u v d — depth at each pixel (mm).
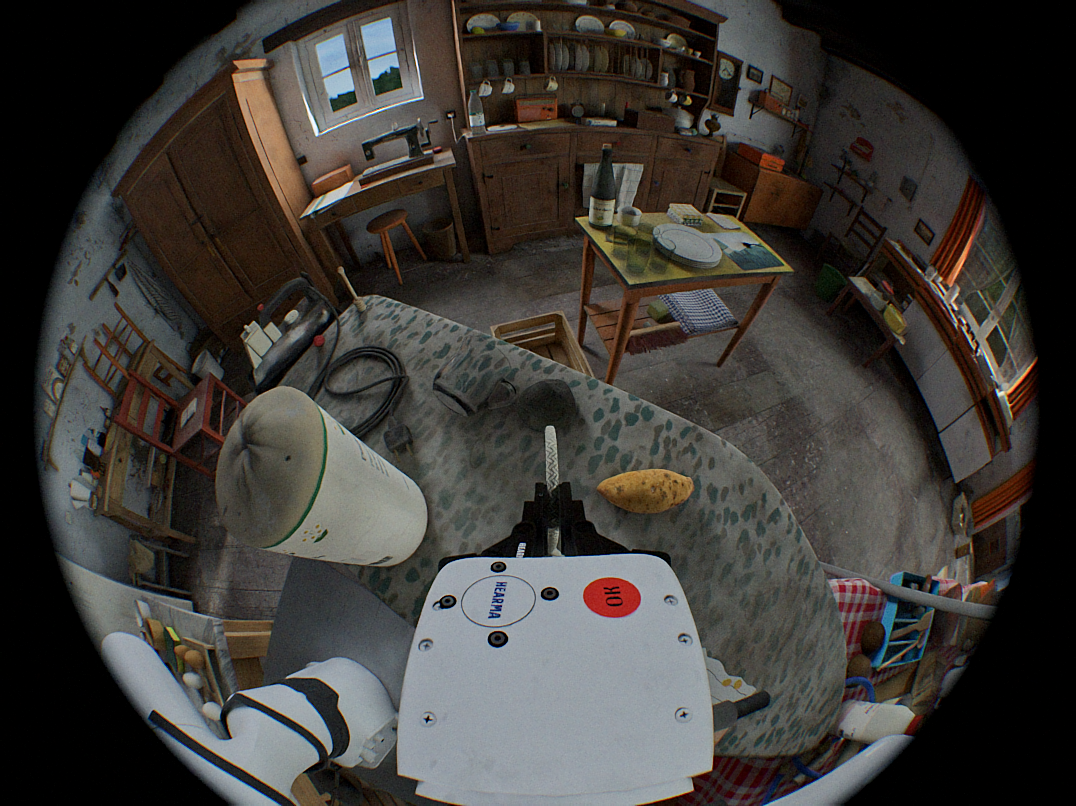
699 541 322
